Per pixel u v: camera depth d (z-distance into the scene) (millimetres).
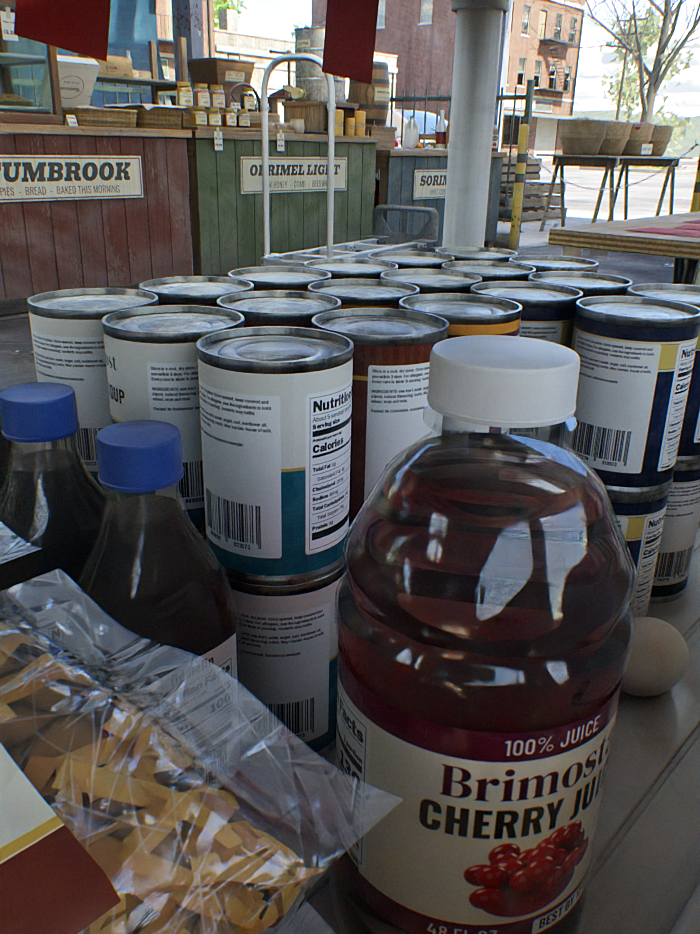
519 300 472
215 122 4490
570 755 249
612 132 8350
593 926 320
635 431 449
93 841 153
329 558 367
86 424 432
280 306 450
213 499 358
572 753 249
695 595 561
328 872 341
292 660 375
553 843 261
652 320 426
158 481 302
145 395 378
